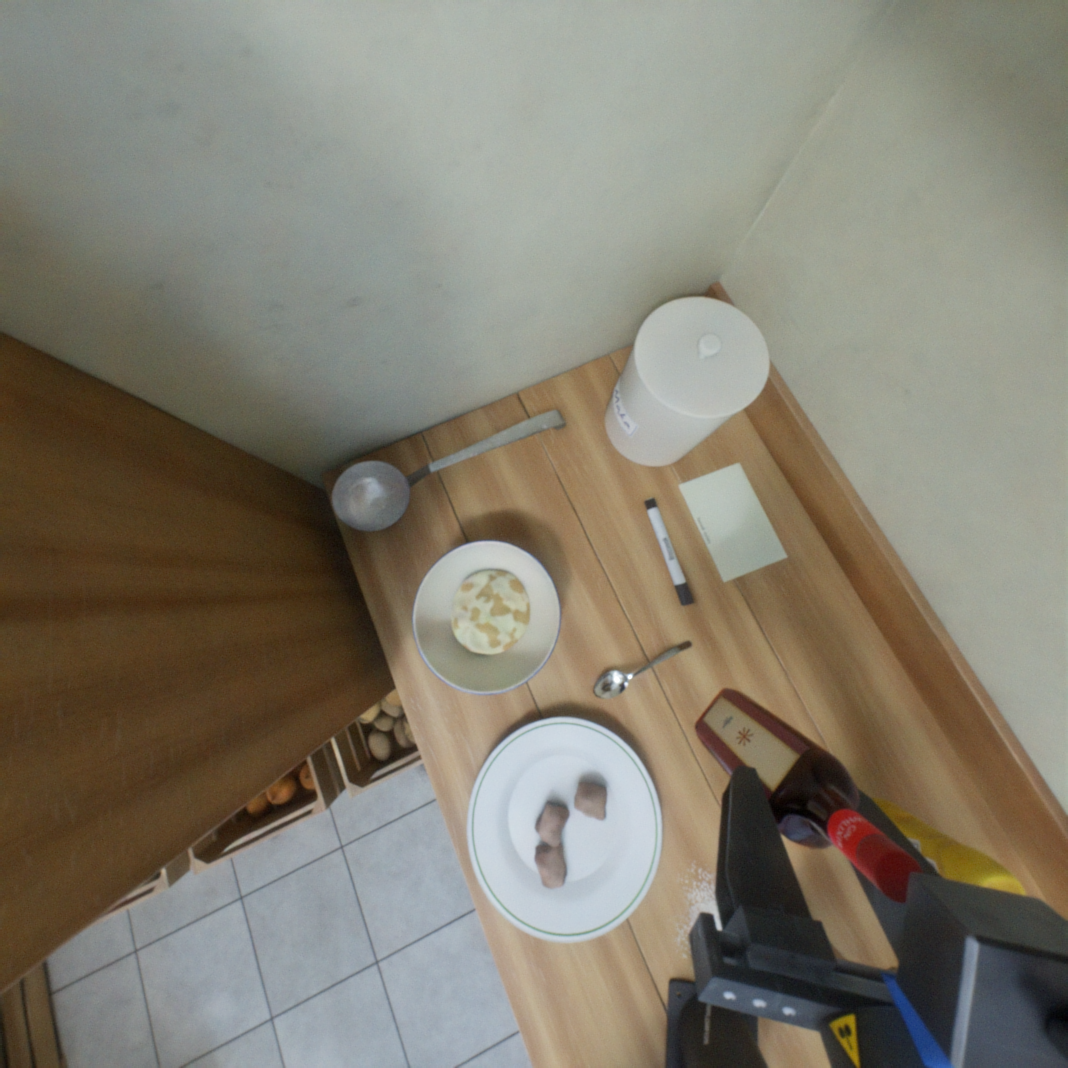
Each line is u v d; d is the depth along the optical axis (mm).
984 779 422
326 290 279
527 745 430
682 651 467
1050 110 223
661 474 514
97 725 180
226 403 336
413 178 236
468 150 234
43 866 145
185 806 202
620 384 439
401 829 1123
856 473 431
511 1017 1032
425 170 234
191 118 174
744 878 188
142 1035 1024
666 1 209
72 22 140
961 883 134
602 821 424
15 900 136
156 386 291
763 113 299
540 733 432
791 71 277
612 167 286
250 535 350
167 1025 1028
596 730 431
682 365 374
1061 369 260
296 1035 1024
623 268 397
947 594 393
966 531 353
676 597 480
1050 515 295
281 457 445
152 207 196
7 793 145
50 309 218
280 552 385
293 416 389
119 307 232
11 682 158
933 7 247
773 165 354
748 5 227
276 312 278
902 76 272
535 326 423
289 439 421
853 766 441
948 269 292
